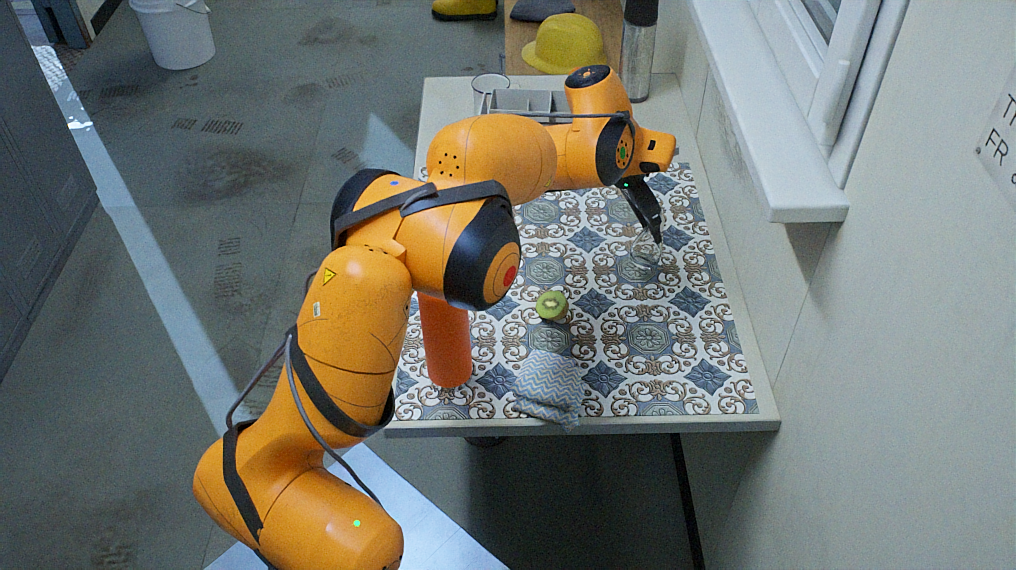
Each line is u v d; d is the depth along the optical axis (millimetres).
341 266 769
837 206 994
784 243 1232
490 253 798
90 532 1933
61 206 2563
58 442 2116
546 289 1459
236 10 3842
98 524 1947
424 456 2076
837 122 986
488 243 799
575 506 1971
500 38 3620
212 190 2861
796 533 1201
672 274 1484
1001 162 678
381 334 778
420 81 3368
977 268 723
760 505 1374
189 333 2384
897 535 883
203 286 2523
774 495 1300
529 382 1243
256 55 3537
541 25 2559
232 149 3039
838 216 1004
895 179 874
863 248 957
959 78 745
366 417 803
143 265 2593
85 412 2184
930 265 804
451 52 3536
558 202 1634
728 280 1475
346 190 860
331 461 2068
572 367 1267
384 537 804
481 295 811
